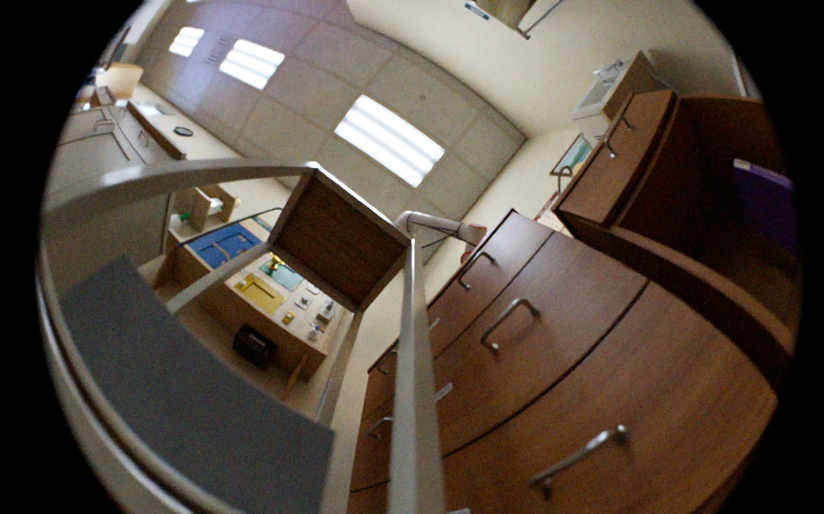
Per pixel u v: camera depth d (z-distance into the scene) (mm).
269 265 1136
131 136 336
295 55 1810
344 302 730
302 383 893
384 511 289
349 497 393
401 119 2243
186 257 670
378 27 1657
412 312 321
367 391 746
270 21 1483
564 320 289
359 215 656
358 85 2063
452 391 403
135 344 73
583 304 274
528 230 504
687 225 295
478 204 2489
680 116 201
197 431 79
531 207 1461
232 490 66
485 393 334
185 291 316
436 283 2182
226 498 58
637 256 273
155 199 524
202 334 684
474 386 365
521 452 213
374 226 669
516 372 310
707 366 83
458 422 337
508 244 550
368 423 587
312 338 981
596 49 606
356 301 760
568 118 1414
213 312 770
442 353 516
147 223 528
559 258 367
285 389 767
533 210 1418
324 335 1057
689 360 106
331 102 2122
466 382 388
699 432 56
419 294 386
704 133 180
